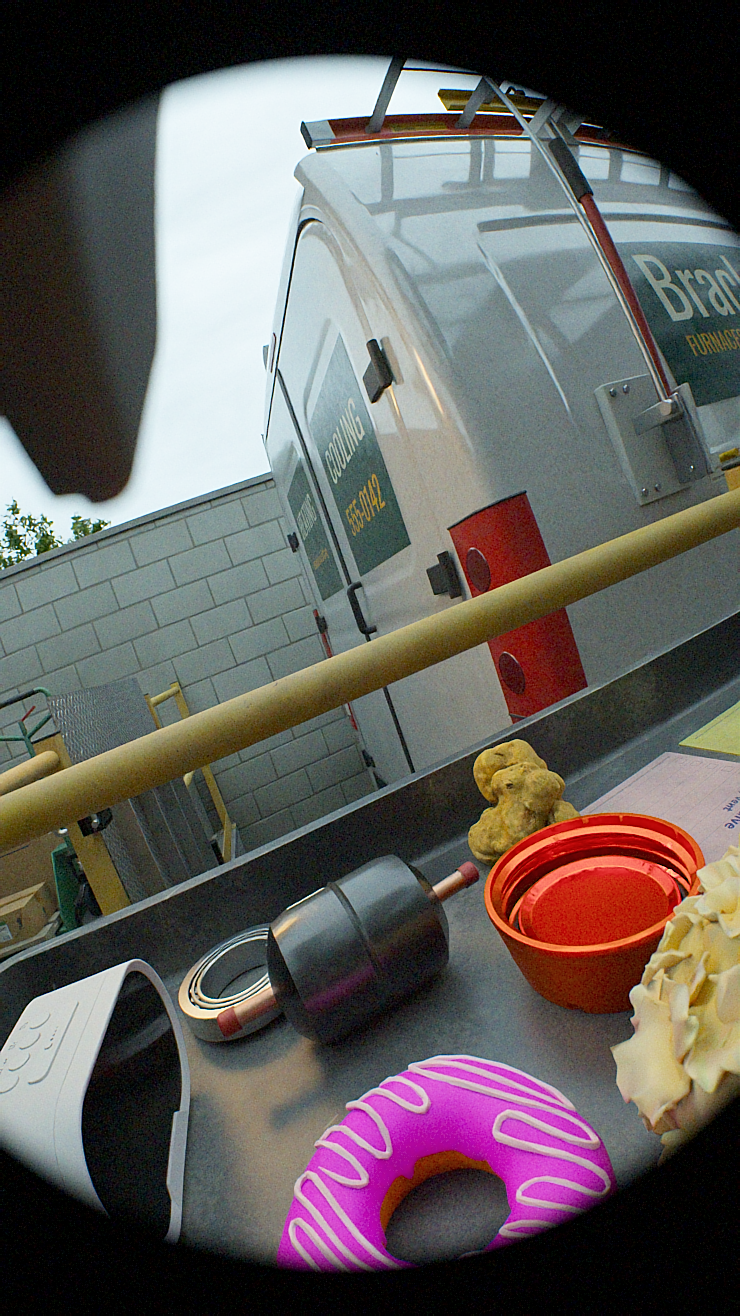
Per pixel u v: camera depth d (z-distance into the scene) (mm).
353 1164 135
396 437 1031
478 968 243
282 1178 168
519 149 1040
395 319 865
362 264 895
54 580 3106
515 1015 206
